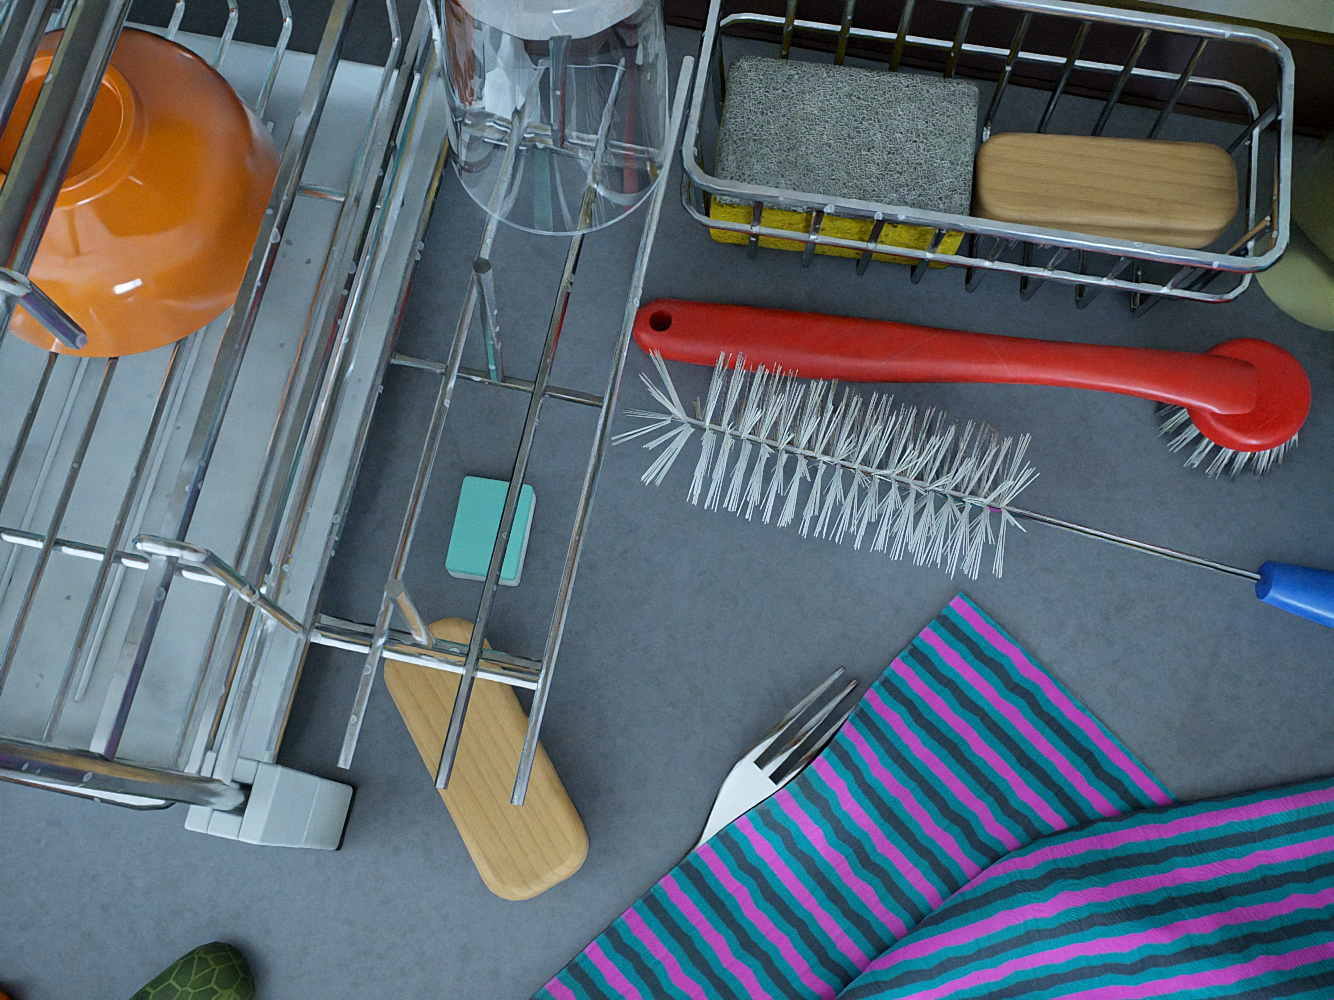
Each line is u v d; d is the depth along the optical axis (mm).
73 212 400
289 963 427
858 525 469
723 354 434
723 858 430
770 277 498
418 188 504
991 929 416
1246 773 444
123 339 426
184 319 429
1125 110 518
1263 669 454
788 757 446
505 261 500
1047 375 450
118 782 271
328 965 427
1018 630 458
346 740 359
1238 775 444
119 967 427
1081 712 449
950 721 448
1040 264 499
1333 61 497
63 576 460
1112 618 459
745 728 449
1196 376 444
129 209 403
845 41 476
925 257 449
